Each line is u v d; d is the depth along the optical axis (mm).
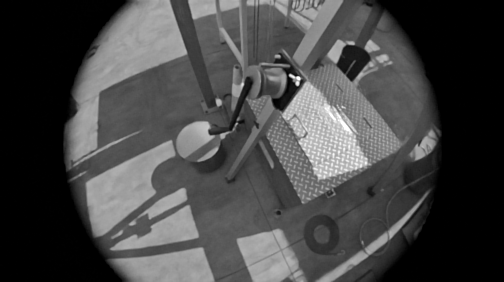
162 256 1114
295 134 981
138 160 1430
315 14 2533
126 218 1217
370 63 2028
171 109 1667
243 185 1351
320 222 1227
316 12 2568
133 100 1722
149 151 1469
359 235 1184
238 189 1337
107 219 1202
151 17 2520
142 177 1365
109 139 1517
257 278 1071
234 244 1167
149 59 2013
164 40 2188
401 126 1614
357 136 980
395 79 1921
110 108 1680
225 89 1783
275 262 1117
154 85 1812
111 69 1959
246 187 1344
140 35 2278
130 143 1501
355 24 2463
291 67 501
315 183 867
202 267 1095
